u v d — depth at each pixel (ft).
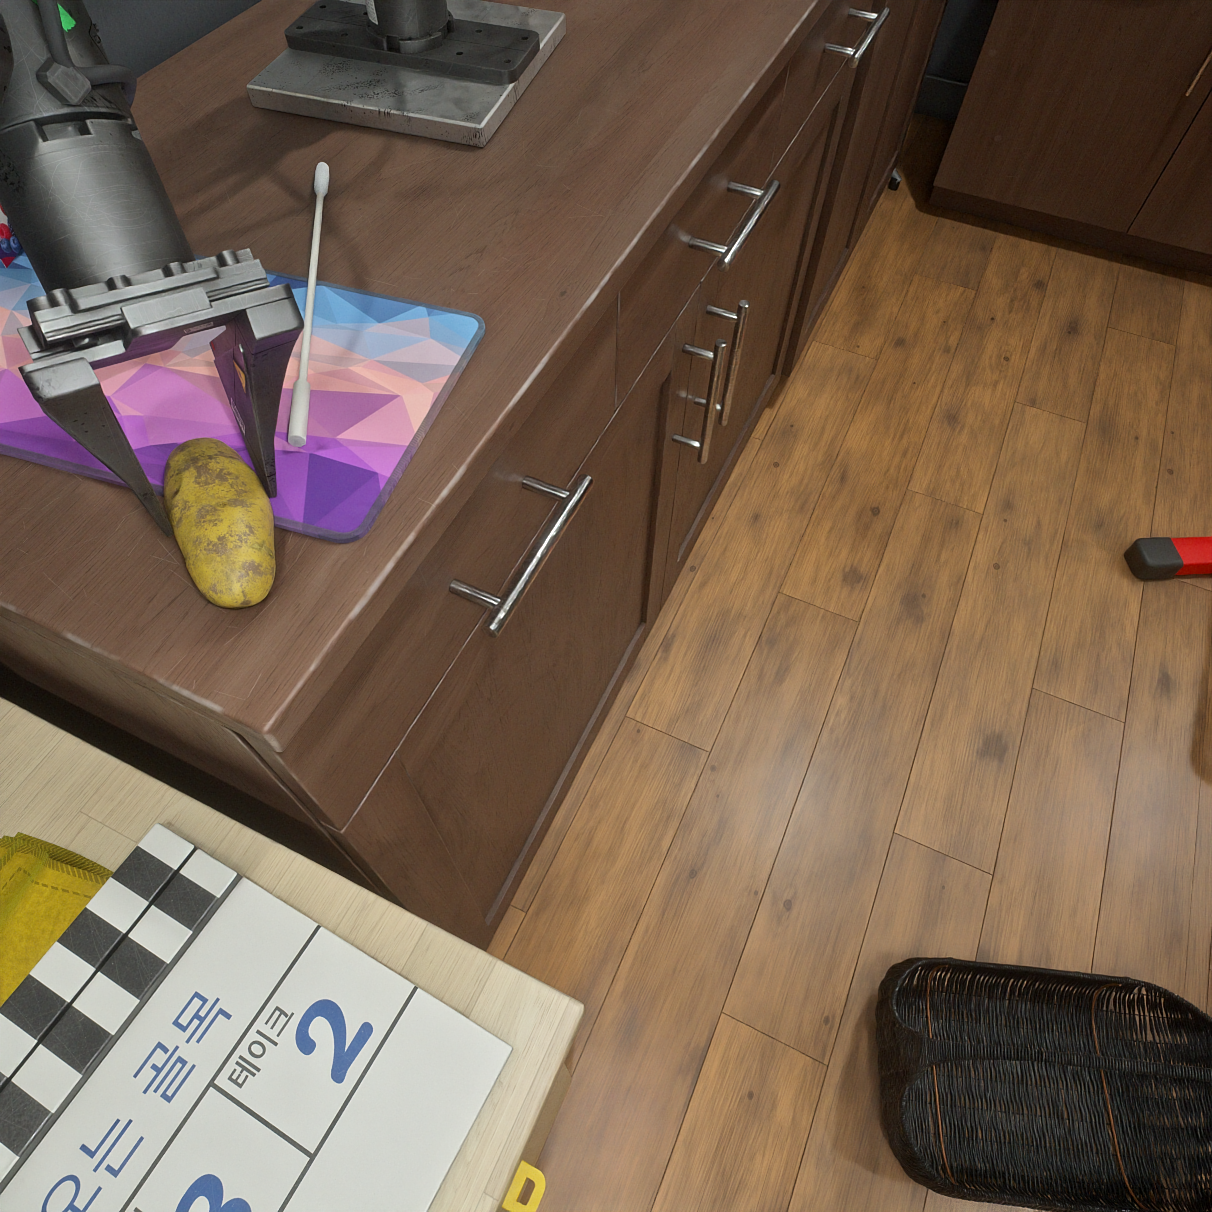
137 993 1.310
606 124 2.092
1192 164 5.665
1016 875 3.851
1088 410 5.529
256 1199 1.188
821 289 5.351
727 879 3.830
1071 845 3.930
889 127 5.274
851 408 5.520
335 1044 1.296
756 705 4.317
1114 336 5.942
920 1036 2.790
